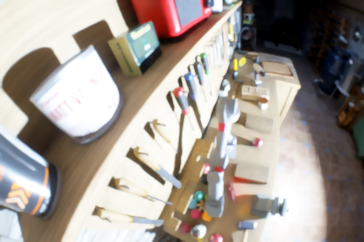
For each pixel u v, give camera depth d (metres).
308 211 0.946
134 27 0.157
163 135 0.341
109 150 0.105
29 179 0.058
